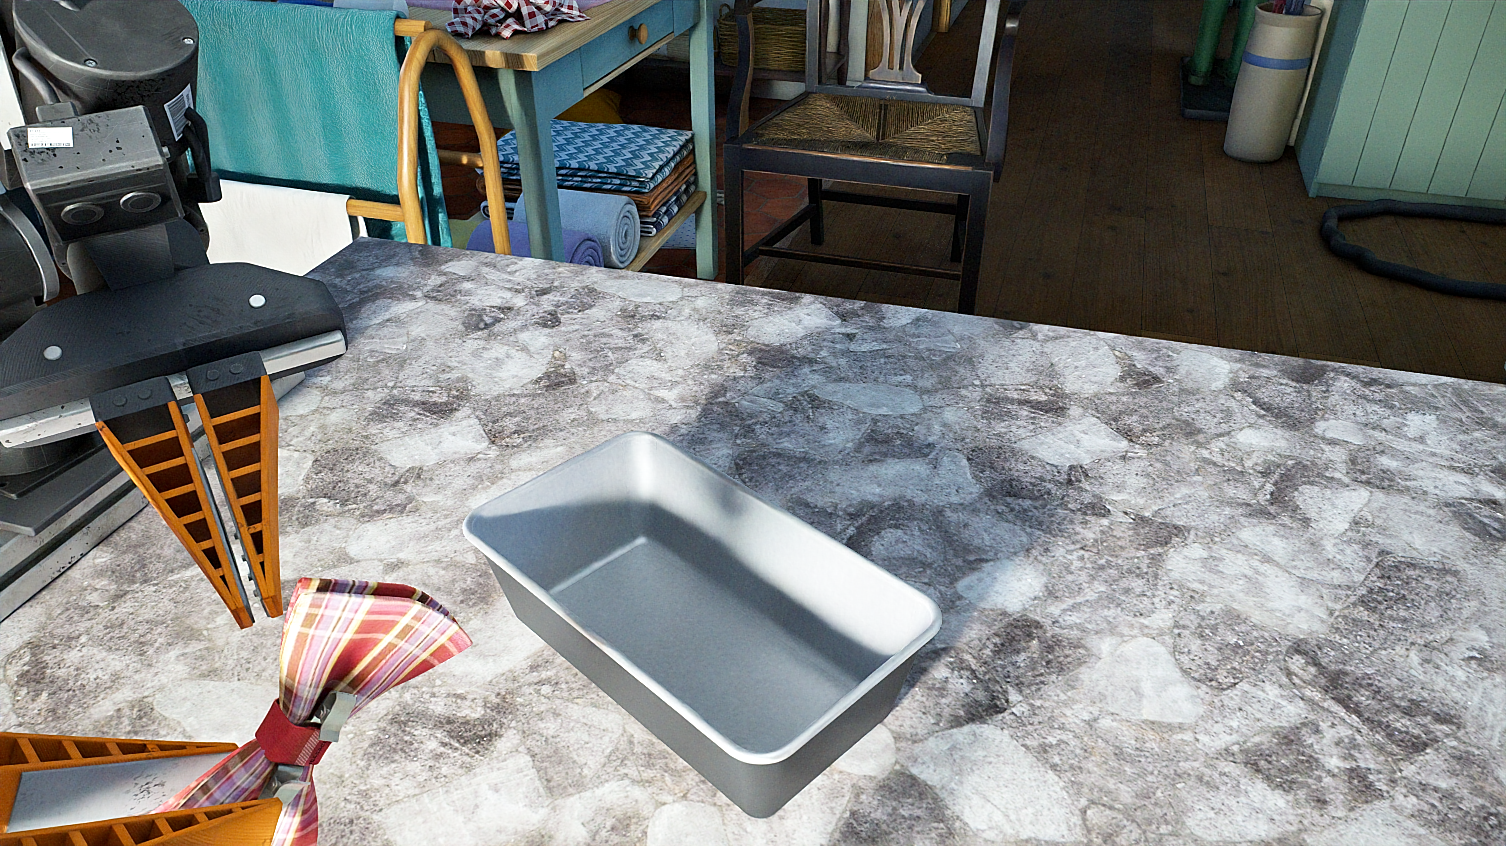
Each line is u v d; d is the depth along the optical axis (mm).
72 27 381
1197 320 2579
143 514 704
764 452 760
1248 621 617
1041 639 606
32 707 567
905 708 564
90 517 675
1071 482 729
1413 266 2824
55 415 387
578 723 557
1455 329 2536
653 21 2177
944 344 889
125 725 557
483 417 800
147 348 392
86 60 375
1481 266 2823
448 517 700
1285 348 2464
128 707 567
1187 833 501
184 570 658
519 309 945
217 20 1473
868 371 853
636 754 540
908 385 835
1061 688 575
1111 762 535
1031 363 862
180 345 396
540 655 597
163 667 591
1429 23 2889
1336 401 813
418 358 873
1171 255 2888
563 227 2218
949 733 550
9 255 612
